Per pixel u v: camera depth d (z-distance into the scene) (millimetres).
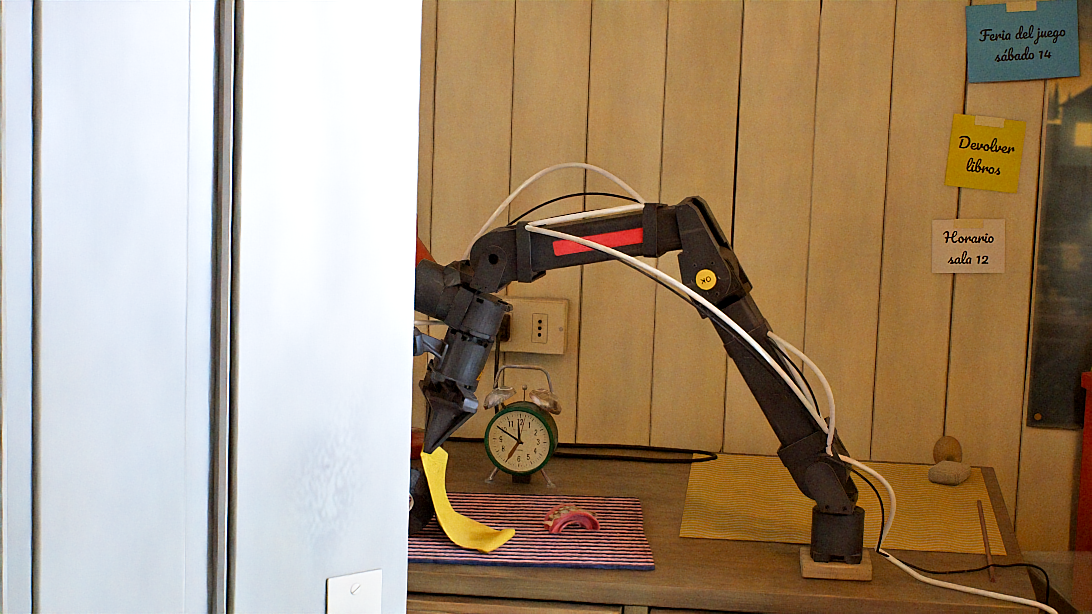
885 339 3658
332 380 1944
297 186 1897
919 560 3124
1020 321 3637
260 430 1910
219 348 1885
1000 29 3562
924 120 3602
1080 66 3563
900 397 3670
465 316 3081
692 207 2990
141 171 1821
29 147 1768
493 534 3120
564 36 3631
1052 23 3554
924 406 3669
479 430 3738
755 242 3653
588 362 3705
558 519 3165
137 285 1833
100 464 1837
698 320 3680
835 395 3679
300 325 1918
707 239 2989
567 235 2976
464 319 3082
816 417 2976
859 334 3661
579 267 3684
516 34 3636
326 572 1968
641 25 3617
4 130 1746
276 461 1923
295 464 1934
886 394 3671
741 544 3168
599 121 3645
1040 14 3553
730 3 3601
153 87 1817
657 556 3101
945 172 3611
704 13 3606
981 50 3569
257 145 1869
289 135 1885
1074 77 3567
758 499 3387
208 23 1843
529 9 3628
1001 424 3664
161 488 1872
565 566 3037
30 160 1770
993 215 3615
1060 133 3583
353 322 1948
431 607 2992
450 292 3080
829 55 3599
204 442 1896
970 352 3651
